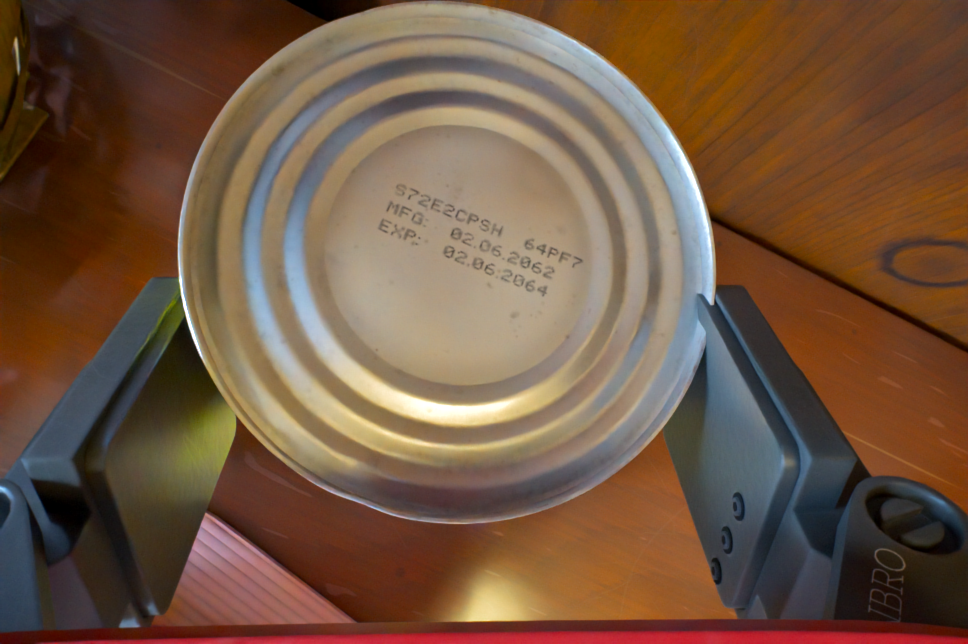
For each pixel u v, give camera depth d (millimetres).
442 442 96
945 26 130
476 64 107
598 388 101
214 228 95
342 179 100
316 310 96
